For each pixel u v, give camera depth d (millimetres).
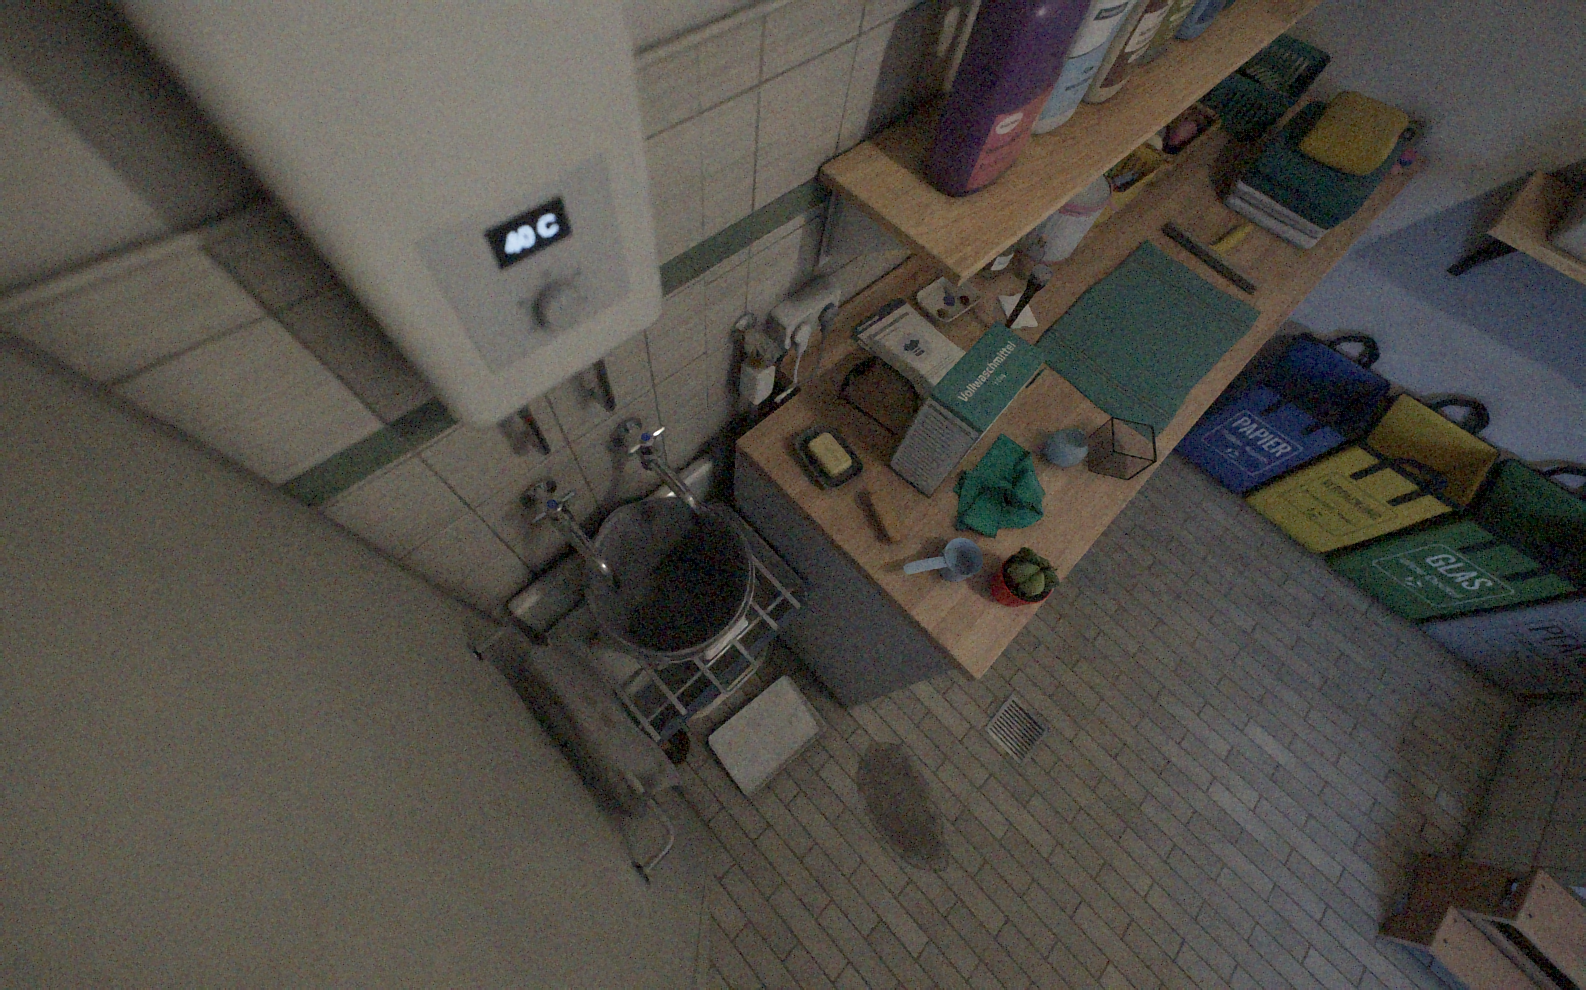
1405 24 1492
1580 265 1341
